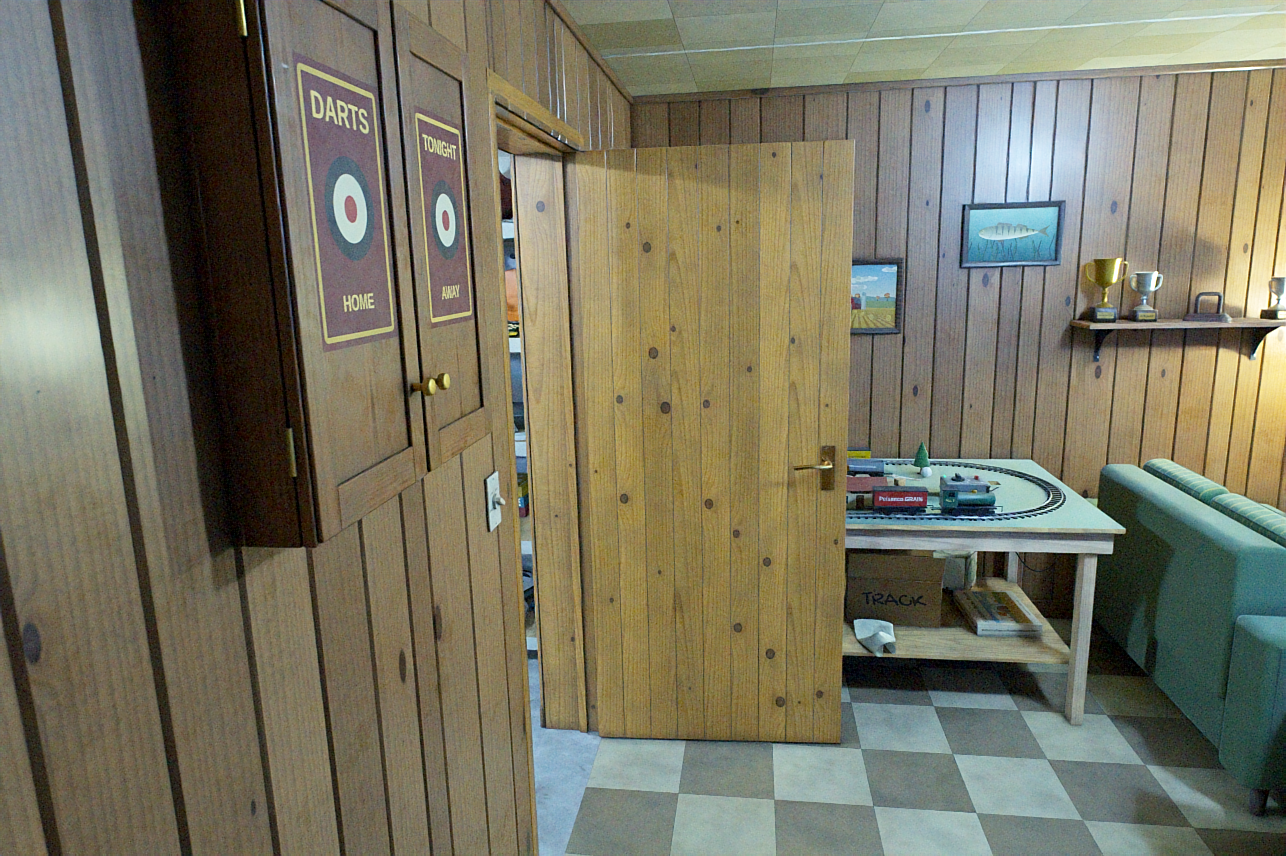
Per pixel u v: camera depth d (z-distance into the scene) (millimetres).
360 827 1143
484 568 1666
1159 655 2939
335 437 888
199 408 811
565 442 2772
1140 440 3584
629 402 2674
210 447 827
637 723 2904
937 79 3392
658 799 2592
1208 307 3433
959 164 3459
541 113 2102
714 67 3090
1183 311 3450
